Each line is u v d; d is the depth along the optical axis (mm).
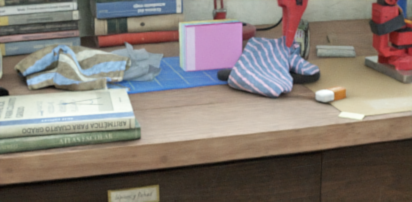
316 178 1077
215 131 992
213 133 984
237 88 1180
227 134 979
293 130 1000
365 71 1294
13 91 1208
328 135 1017
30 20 1471
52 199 978
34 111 979
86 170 936
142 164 954
